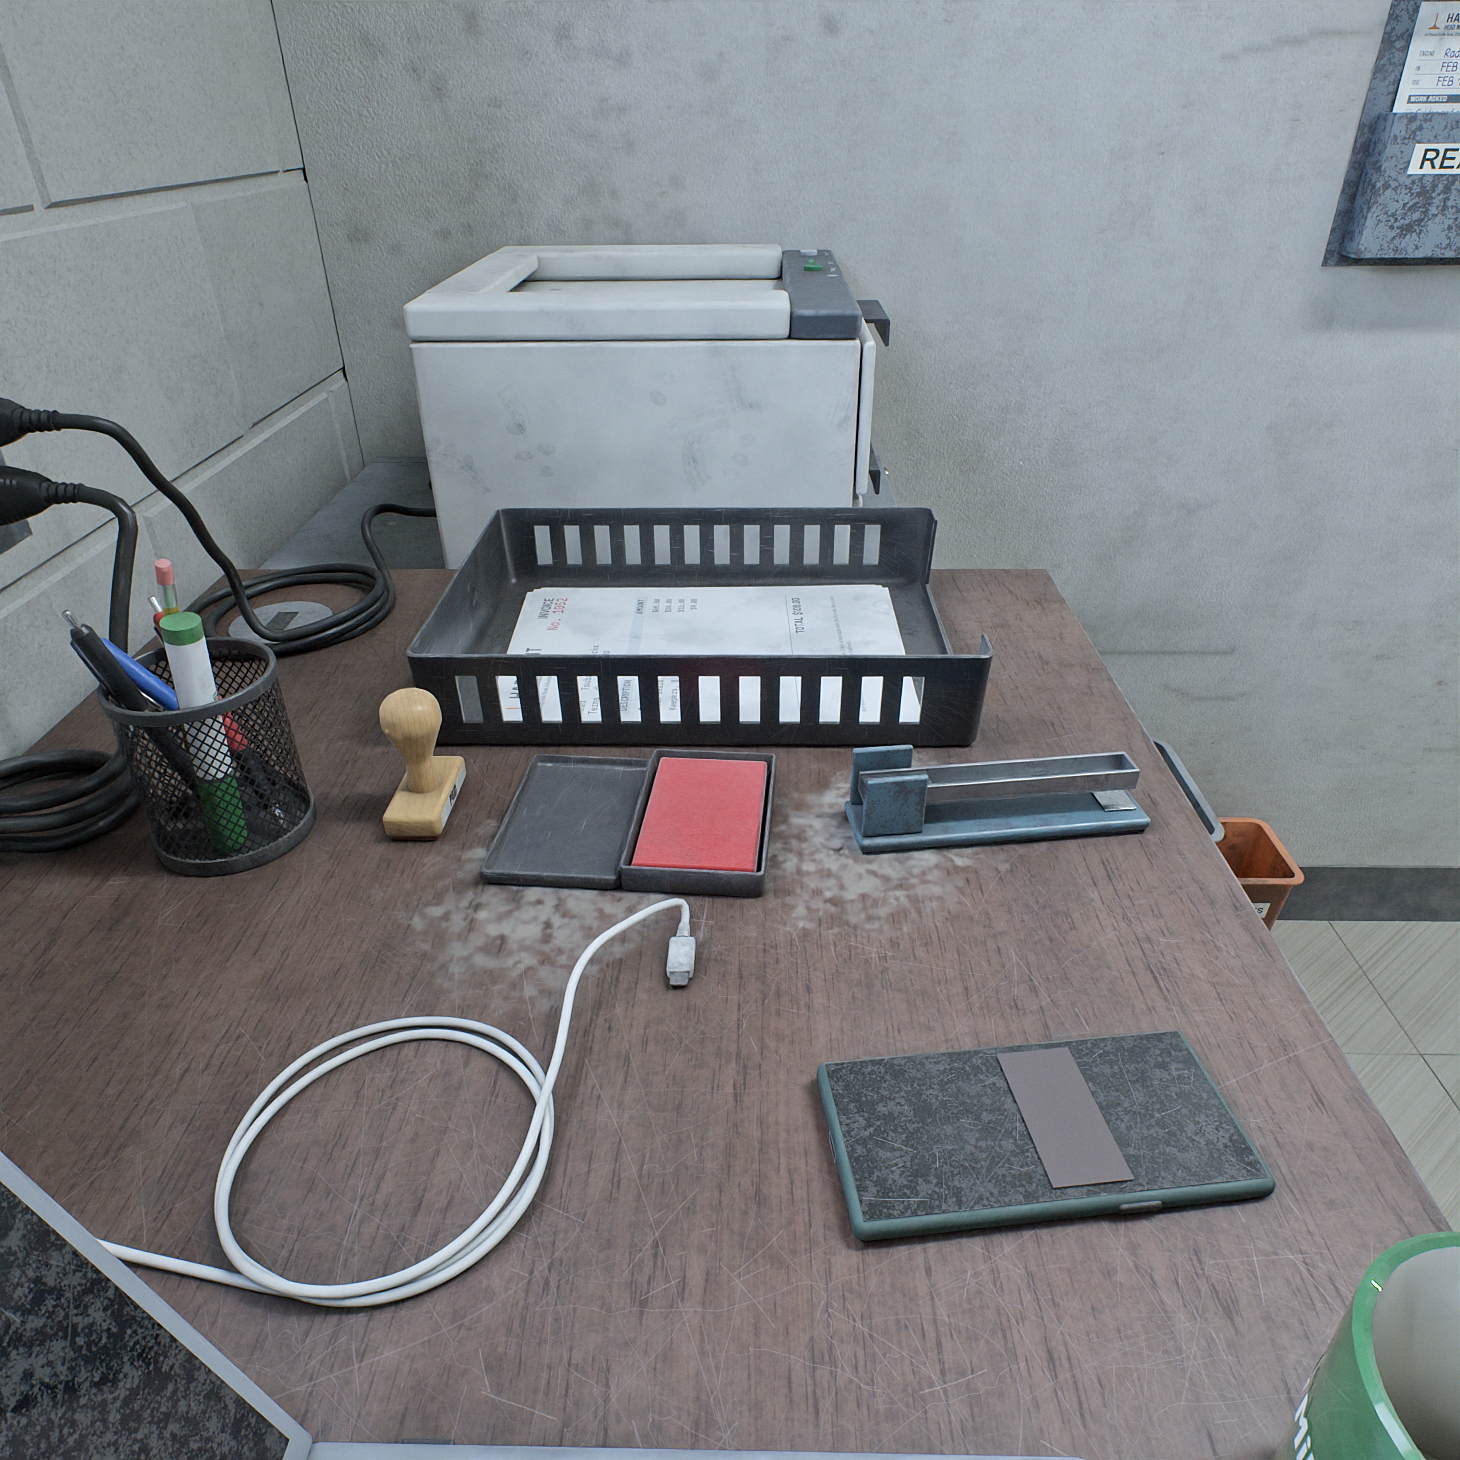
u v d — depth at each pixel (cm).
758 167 106.9
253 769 51.6
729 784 57.4
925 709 61.3
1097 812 55.6
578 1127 40.0
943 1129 38.4
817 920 49.9
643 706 61.6
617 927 46.8
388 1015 45.0
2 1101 41.3
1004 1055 41.2
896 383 117.9
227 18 92.1
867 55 101.6
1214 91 102.5
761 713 61.7
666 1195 37.4
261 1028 44.4
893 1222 35.3
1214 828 121.5
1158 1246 35.6
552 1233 36.2
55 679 69.7
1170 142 104.9
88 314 73.0
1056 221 108.9
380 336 116.5
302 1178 38.2
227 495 92.4
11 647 65.6
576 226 110.2
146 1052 43.3
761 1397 31.6
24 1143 39.6
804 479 85.3
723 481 85.6
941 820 55.1
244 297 95.4
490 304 79.0
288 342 104.3
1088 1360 32.4
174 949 48.6
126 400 77.5
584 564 83.5
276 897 51.7
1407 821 148.4
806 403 82.1
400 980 46.7
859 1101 39.5
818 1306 33.9
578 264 105.7
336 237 111.2
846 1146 37.8
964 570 86.4
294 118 105.6
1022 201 108.0
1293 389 117.3
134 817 57.6
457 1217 36.8
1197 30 99.9
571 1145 39.3
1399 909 156.6
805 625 76.5
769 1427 30.9
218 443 90.8
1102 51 101.0
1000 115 104.0
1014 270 111.5
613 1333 33.3
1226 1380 31.9
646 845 52.7
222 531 91.5
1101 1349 32.7
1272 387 117.3
